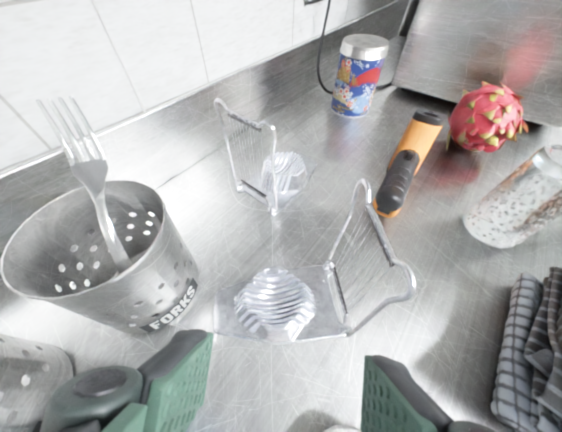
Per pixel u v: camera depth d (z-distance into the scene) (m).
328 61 0.534
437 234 0.290
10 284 0.139
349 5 0.504
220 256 0.269
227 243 0.280
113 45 0.228
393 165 0.313
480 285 0.250
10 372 0.151
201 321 0.225
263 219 0.303
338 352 0.210
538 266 0.265
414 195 0.332
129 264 0.196
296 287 0.227
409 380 0.070
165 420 0.056
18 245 0.161
